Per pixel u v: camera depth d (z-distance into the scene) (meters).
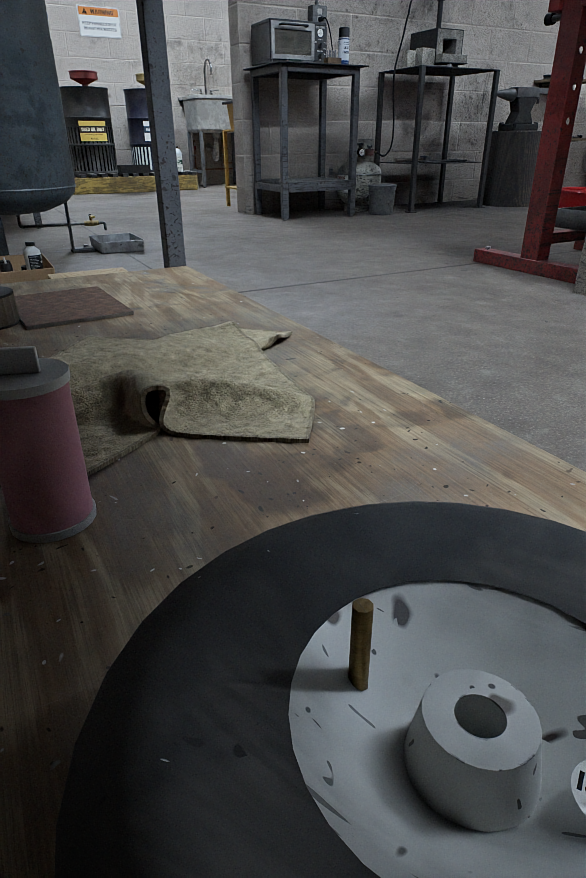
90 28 5.672
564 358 1.347
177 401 0.547
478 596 0.231
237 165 3.968
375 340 1.475
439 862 0.155
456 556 0.242
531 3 4.377
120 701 0.180
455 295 1.896
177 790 0.149
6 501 0.373
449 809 0.176
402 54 3.825
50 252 2.669
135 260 2.481
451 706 0.185
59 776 0.238
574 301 1.817
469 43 4.275
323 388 0.609
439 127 4.441
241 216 3.898
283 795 0.155
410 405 0.569
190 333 0.717
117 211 4.211
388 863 0.148
